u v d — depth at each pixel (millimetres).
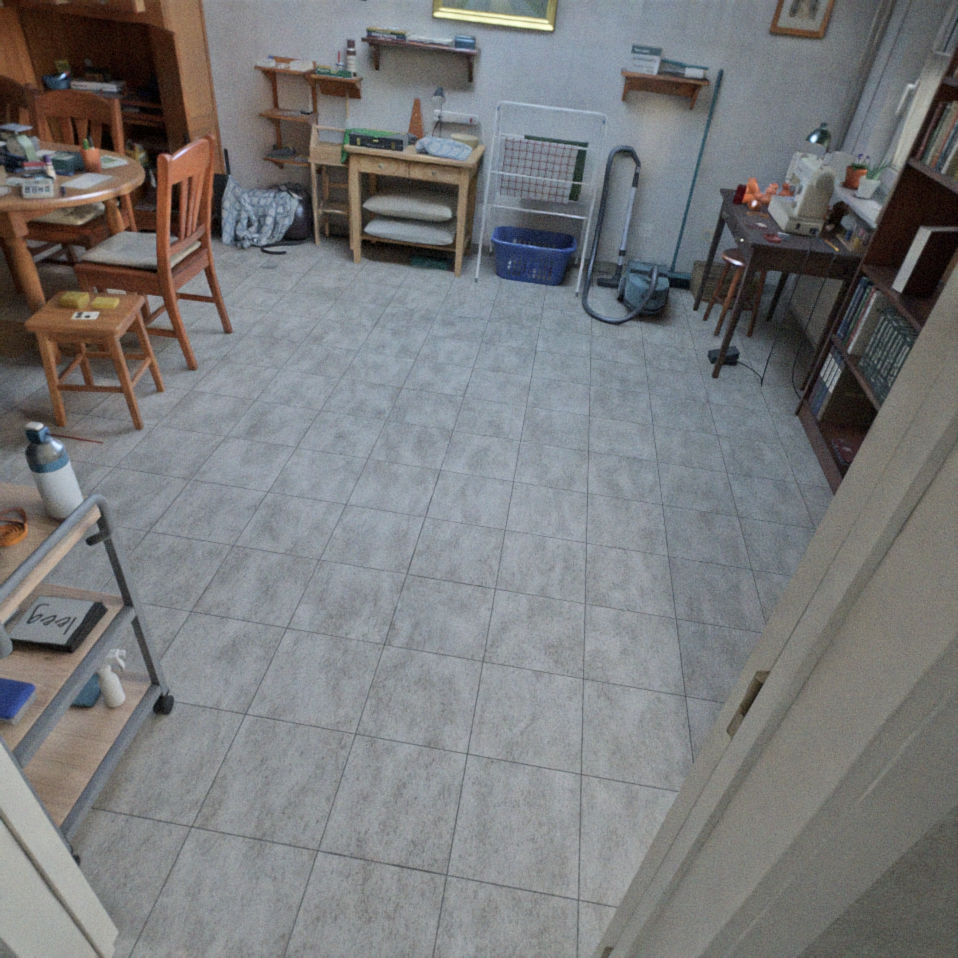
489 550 2420
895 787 493
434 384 3325
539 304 4241
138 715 1665
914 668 435
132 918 1425
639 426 3189
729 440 3163
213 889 1482
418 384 3311
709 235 4580
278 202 4589
